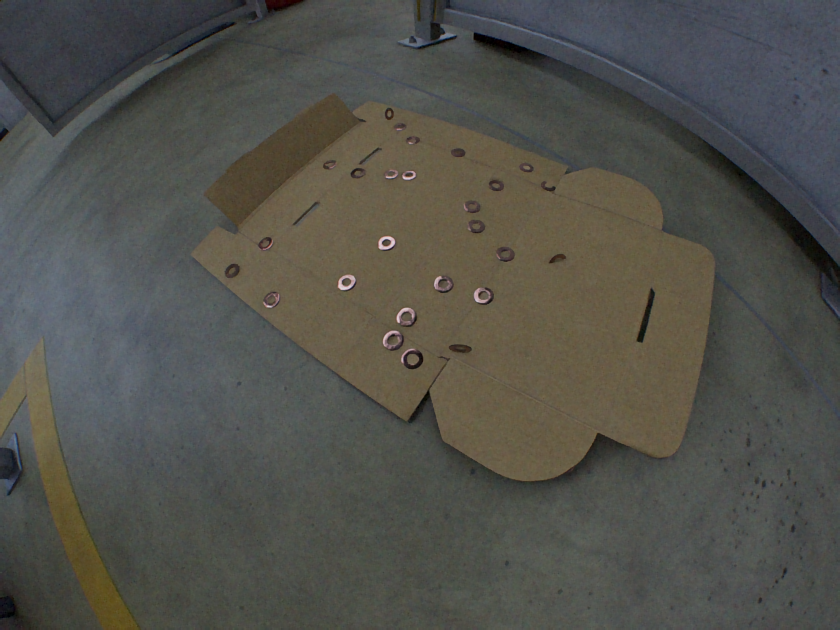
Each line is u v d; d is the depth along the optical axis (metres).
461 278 0.315
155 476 0.233
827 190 0.242
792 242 0.362
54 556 0.169
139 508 0.216
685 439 0.248
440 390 0.264
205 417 0.261
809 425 0.238
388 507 0.235
